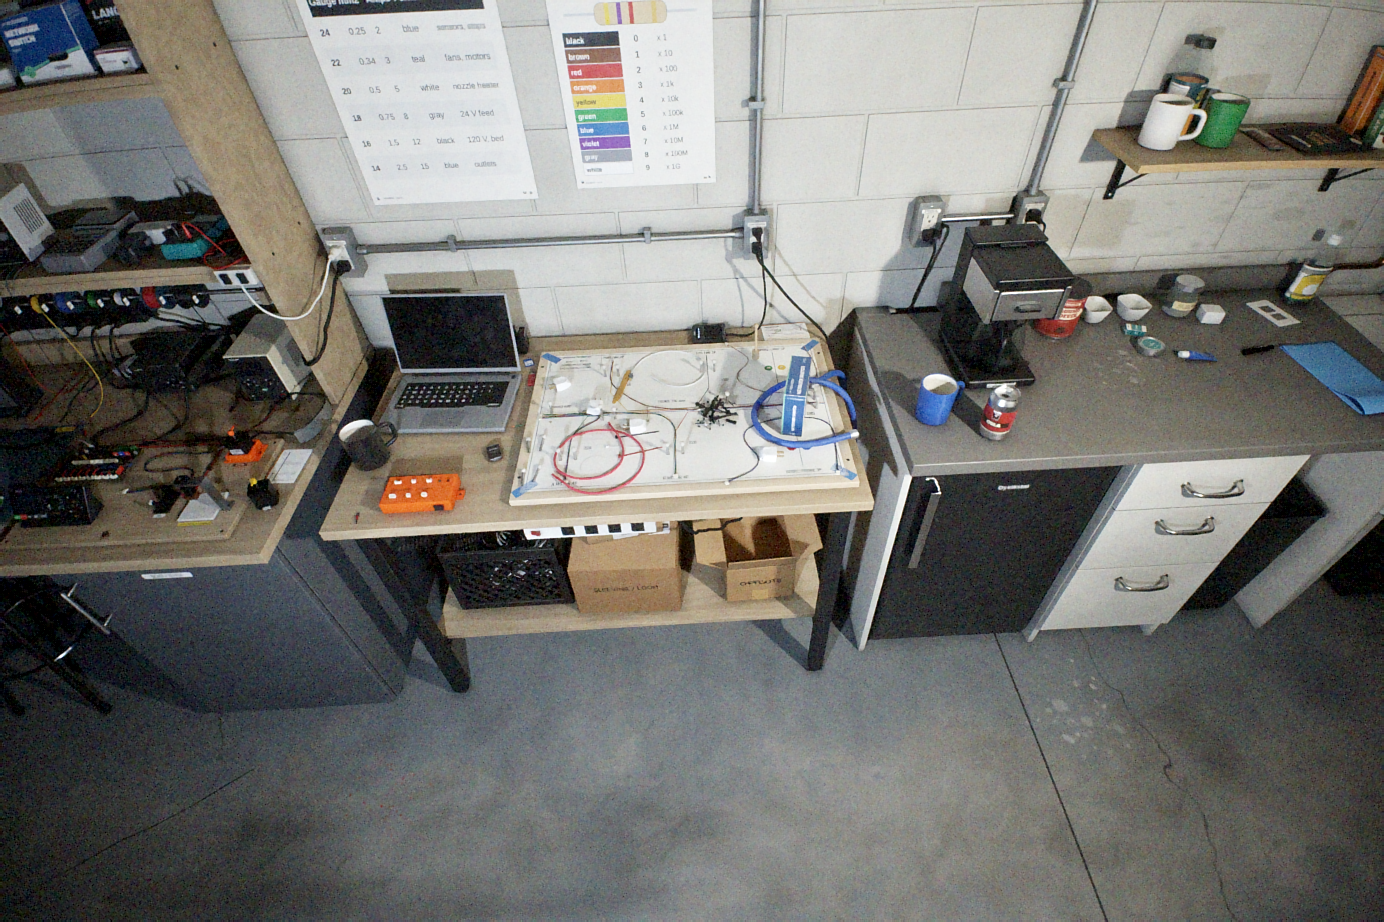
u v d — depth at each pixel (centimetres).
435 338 172.8
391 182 160.7
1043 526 172.6
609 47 142.9
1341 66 151.4
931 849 173.3
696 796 183.8
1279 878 165.3
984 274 150.0
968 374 163.7
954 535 173.6
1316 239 183.6
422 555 222.9
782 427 156.1
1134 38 146.6
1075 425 154.1
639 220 170.4
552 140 155.9
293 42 139.7
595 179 162.3
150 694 209.4
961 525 170.7
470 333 172.0
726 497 146.7
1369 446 149.3
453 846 176.9
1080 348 174.7
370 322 188.0
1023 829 176.0
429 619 180.4
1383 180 171.7
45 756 195.4
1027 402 160.3
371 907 167.6
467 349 174.2
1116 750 189.5
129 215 154.4
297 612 163.7
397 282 179.7
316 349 164.6
